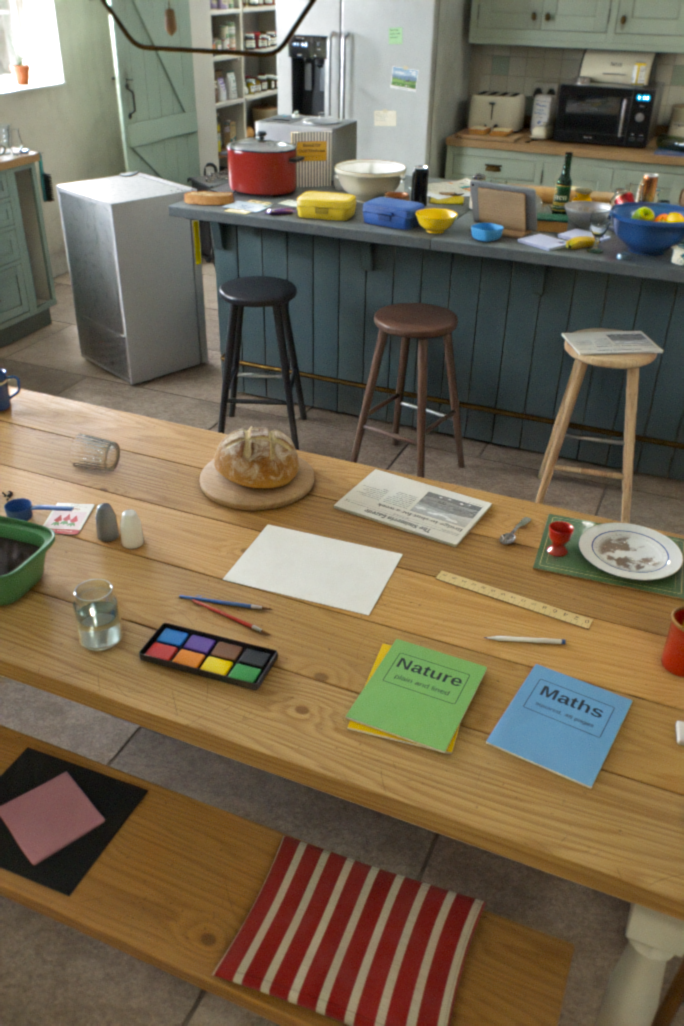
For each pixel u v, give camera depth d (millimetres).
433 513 1908
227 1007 1763
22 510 1899
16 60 5406
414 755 1337
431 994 1297
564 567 1748
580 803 1265
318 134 3745
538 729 1379
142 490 1988
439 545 1817
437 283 3544
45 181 5419
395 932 1374
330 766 1317
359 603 1648
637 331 3148
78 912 1440
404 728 1370
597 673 1496
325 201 3333
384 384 3865
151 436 2210
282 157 3587
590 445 3617
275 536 1834
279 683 1466
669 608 1650
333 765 1319
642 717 1411
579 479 3576
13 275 4561
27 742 1748
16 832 1555
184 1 5717
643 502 3428
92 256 4096
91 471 2058
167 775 2259
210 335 4875
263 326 3971
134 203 3890
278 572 1727
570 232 3223
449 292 3546
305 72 5025
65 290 5492
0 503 1933
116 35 5239
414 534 1851
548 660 1523
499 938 1411
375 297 3682
